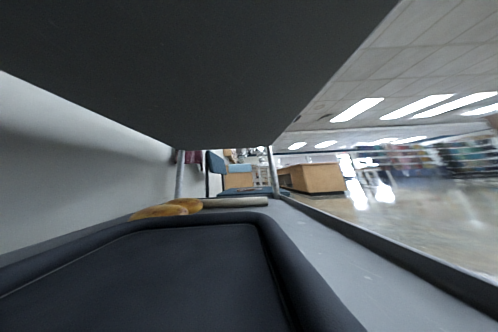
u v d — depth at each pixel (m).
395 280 0.088
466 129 5.267
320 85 0.173
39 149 0.186
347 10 0.095
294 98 0.200
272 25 0.102
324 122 4.156
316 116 3.694
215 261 0.084
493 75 2.387
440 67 2.129
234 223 0.152
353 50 0.126
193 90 0.170
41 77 0.138
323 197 2.119
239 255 0.089
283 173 3.619
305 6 0.091
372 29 0.108
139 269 0.080
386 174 7.606
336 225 0.174
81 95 0.169
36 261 0.079
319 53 0.127
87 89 0.159
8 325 0.051
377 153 3.667
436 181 3.739
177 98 0.185
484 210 1.106
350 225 0.151
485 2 1.313
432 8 1.338
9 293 0.066
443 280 0.082
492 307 0.065
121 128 0.319
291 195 2.514
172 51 0.118
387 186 3.155
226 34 0.106
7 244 0.155
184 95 0.179
